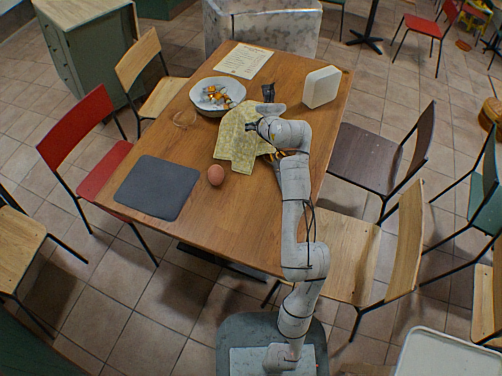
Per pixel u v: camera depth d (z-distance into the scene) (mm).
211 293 1685
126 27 1973
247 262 1002
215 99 1379
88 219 1910
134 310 1607
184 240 1043
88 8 1761
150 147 1263
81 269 1716
